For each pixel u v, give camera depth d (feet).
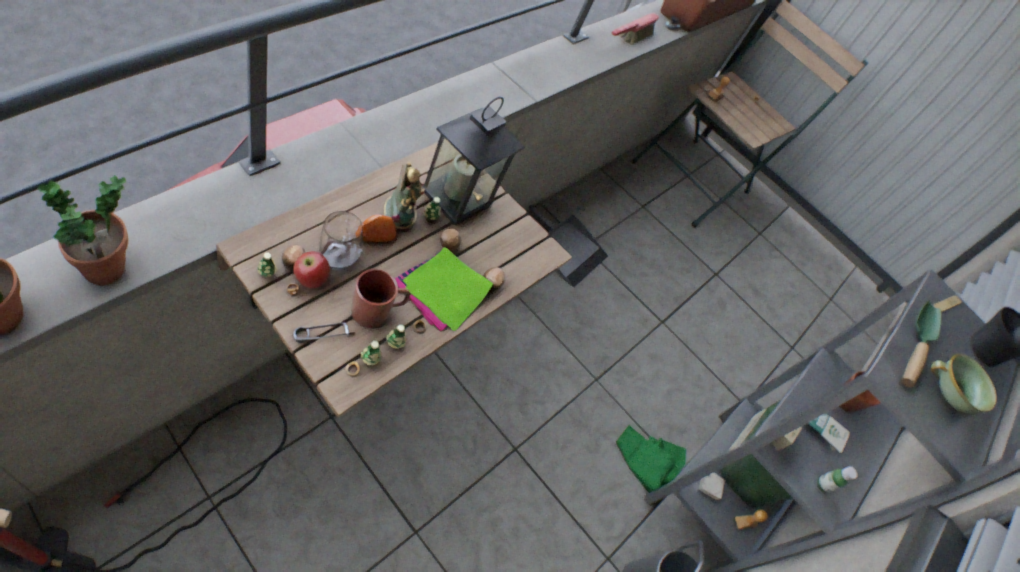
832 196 8.419
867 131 7.675
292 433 5.782
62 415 4.352
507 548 5.518
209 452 5.540
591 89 6.309
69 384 4.125
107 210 3.356
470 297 4.028
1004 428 3.535
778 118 7.718
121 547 4.943
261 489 5.435
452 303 3.975
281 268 3.930
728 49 8.579
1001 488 3.045
